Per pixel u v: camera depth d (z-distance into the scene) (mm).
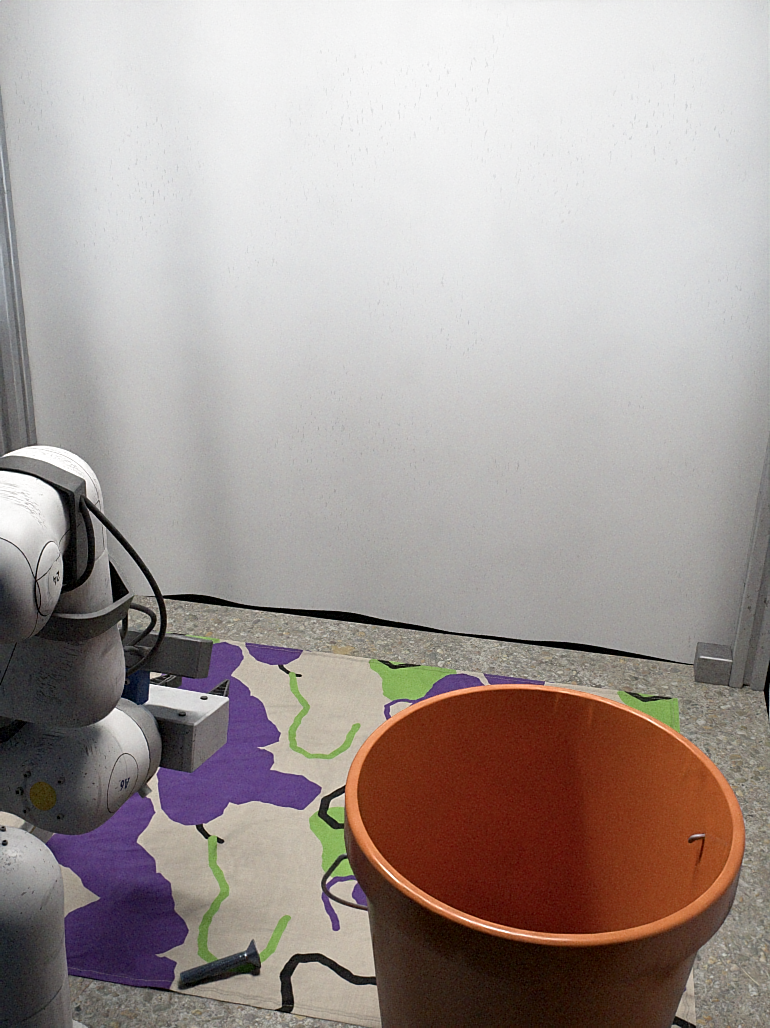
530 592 1478
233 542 1528
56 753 829
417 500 1454
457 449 1413
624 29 1202
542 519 1437
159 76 1307
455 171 1285
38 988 725
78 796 825
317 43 1263
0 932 692
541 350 1353
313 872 1111
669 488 1382
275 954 1019
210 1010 965
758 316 1288
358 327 1384
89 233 1386
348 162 1307
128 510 1526
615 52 1213
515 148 1269
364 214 1325
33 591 657
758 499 1350
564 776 920
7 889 693
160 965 1002
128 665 918
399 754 869
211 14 1266
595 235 1292
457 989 728
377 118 1278
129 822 1166
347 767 1255
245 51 1280
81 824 833
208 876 1100
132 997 974
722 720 1359
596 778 909
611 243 1292
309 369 1420
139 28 1290
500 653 1473
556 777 922
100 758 836
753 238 1254
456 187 1292
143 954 1015
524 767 924
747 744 1319
